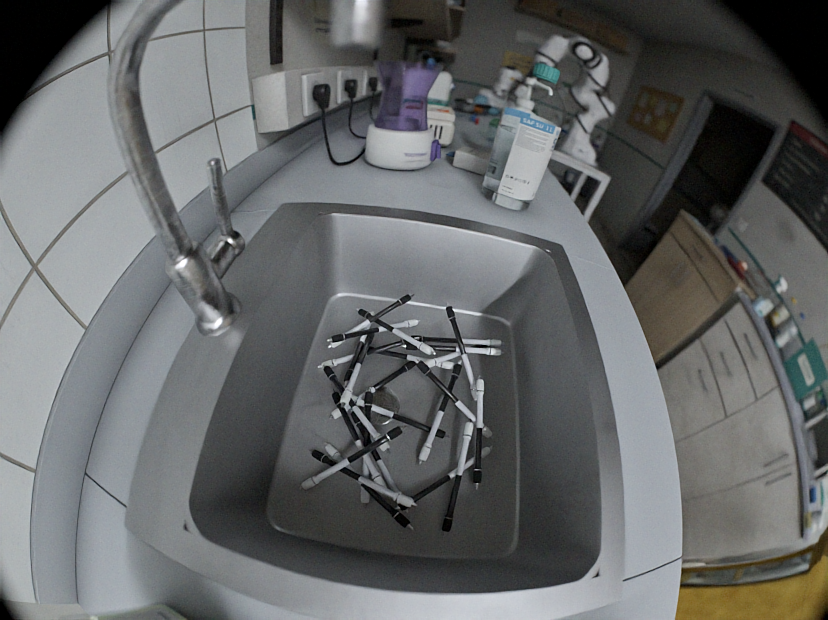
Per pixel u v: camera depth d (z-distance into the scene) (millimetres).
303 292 329
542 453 290
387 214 324
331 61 382
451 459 338
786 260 458
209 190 251
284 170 399
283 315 284
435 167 441
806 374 317
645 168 1636
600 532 162
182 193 215
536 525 260
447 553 278
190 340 202
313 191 352
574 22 852
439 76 574
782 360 487
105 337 151
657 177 1510
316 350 394
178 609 94
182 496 139
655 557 148
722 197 1939
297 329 332
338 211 320
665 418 223
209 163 133
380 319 435
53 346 89
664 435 212
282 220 302
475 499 315
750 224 685
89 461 124
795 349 460
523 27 1196
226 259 196
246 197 341
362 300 451
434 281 411
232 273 248
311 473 308
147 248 185
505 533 295
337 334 373
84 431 123
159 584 99
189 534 127
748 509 465
